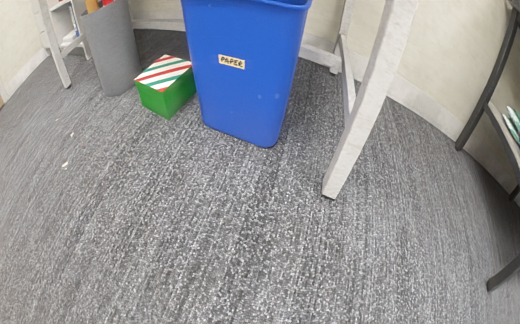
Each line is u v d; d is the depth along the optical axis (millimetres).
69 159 505
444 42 465
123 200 443
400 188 483
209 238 408
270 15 310
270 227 426
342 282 355
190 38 406
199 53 424
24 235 337
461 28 372
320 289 351
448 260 337
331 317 318
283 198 465
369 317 307
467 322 213
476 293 245
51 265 319
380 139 594
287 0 440
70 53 1027
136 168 498
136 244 388
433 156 567
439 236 384
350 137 334
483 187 475
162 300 331
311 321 317
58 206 411
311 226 427
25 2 710
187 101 654
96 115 623
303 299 342
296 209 450
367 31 659
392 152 563
